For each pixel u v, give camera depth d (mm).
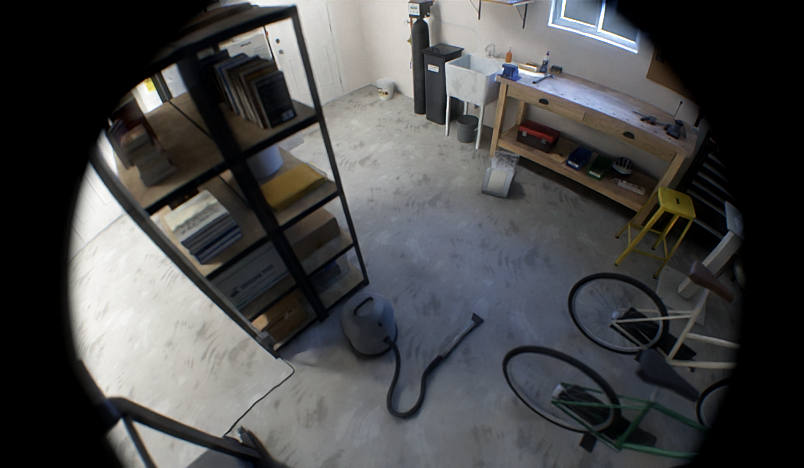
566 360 1335
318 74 4132
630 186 2573
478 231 2709
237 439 1691
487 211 2856
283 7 945
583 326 2035
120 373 2048
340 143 3732
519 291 2314
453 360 2023
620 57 2260
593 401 1446
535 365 1969
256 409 1888
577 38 2420
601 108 2240
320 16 3615
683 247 2485
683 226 2364
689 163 2364
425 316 2231
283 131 1222
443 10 3146
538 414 1767
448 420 1803
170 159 1118
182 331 2255
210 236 1356
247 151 1158
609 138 2817
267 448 1745
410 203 2981
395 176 3255
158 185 1056
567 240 2594
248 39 2633
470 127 3381
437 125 3869
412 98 4409
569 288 2305
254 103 1138
